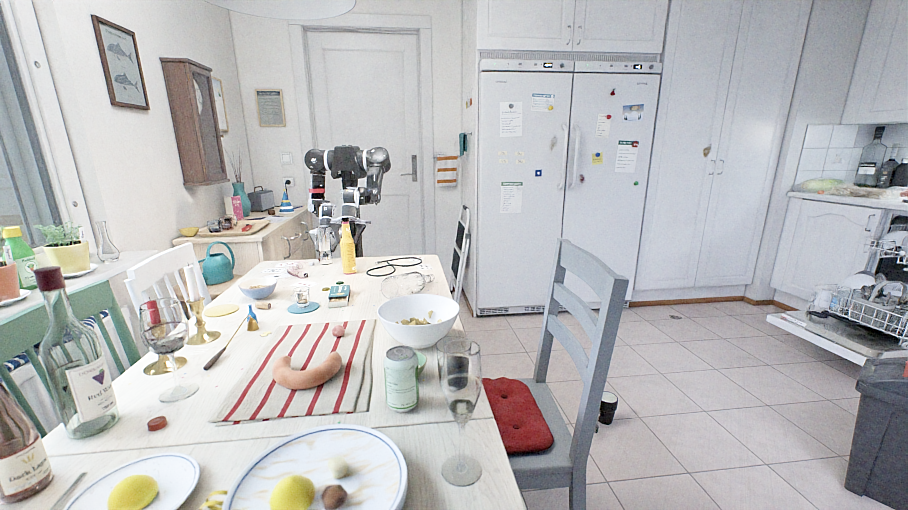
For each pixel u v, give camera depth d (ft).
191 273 3.298
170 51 6.649
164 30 6.501
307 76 9.666
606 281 2.946
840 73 8.977
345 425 2.181
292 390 2.706
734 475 5.044
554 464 3.290
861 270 8.212
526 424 3.662
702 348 8.223
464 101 9.860
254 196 9.073
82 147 4.826
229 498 1.737
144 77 5.938
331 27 9.406
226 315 3.962
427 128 10.226
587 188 9.009
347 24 9.362
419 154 10.655
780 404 6.434
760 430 5.839
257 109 9.610
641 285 10.079
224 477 2.003
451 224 11.042
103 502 1.839
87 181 4.935
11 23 4.127
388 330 3.164
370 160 6.140
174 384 2.801
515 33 8.100
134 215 5.592
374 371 2.947
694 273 10.173
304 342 3.377
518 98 8.284
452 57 9.873
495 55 8.240
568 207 9.078
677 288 10.423
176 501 1.827
